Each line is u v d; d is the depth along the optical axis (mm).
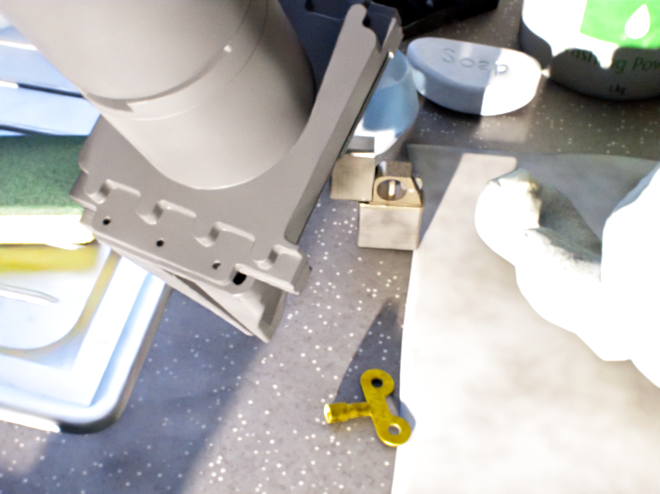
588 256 548
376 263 631
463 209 665
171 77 248
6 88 731
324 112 304
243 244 303
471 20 811
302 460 535
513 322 604
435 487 526
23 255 625
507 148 710
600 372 583
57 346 576
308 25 316
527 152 706
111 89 250
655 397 573
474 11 811
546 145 714
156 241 311
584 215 668
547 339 597
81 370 562
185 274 317
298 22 317
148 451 533
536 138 719
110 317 589
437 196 672
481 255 639
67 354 569
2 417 541
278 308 385
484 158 699
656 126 736
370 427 551
